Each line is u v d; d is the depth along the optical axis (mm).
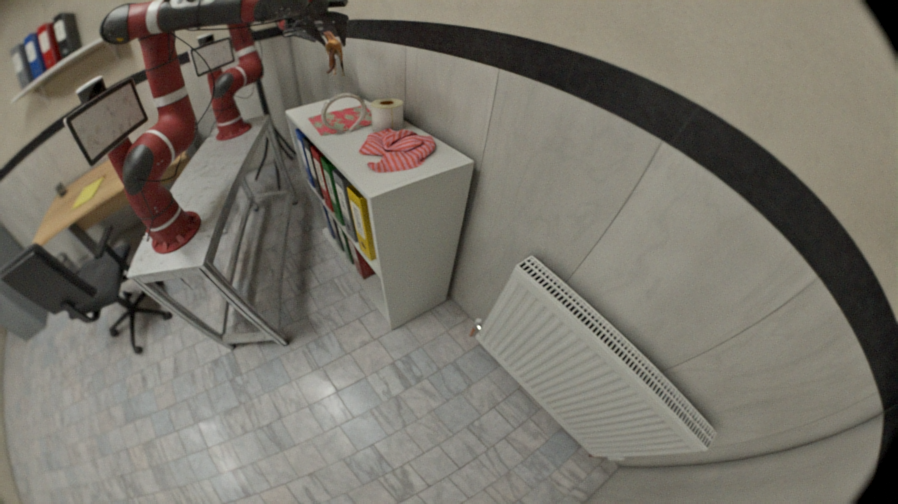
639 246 512
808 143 142
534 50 472
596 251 619
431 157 788
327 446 949
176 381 1026
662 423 481
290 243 1701
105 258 980
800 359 203
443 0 550
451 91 742
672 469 540
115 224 1597
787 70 118
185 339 1197
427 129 934
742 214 294
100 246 787
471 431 1029
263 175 2206
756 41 136
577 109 483
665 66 293
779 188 217
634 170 450
